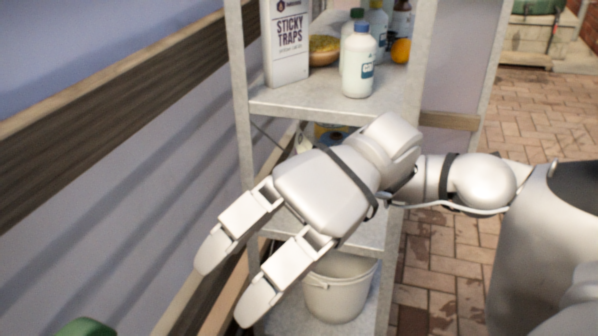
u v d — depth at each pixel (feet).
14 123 1.854
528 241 1.672
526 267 1.700
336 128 5.241
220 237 1.221
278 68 3.503
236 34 3.084
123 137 2.472
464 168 1.794
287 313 4.991
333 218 1.157
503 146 9.483
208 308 4.000
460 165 1.807
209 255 1.228
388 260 3.793
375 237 3.909
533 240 1.658
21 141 1.841
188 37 2.996
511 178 1.745
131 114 2.512
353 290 4.525
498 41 6.461
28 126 1.864
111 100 2.335
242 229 1.190
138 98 2.554
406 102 3.020
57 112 2.001
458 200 1.835
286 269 1.132
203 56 3.232
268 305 1.144
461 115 7.047
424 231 7.109
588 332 0.899
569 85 12.402
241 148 3.579
